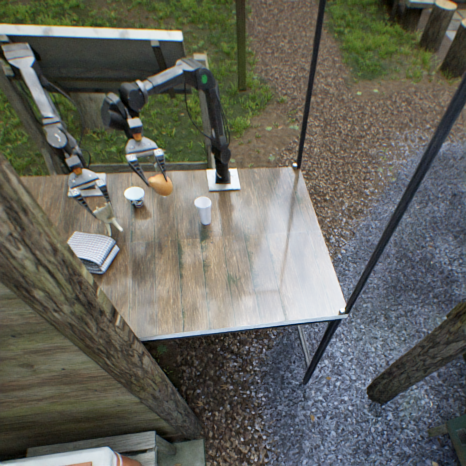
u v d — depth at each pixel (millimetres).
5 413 980
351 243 2499
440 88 3726
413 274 2398
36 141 1942
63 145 954
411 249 2517
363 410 1884
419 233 2605
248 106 3218
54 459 909
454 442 1620
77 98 2619
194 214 1311
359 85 3600
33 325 579
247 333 2050
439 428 1745
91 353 672
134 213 1285
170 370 1894
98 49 1555
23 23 3585
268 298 1155
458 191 2894
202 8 4117
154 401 1027
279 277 1202
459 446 1586
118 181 1360
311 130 3124
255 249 1254
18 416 1041
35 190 1296
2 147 2637
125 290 1118
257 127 3071
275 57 3727
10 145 2634
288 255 1255
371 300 2257
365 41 4031
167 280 1152
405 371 1483
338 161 2937
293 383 1927
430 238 2597
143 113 3017
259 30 4003
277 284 1186
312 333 2096
